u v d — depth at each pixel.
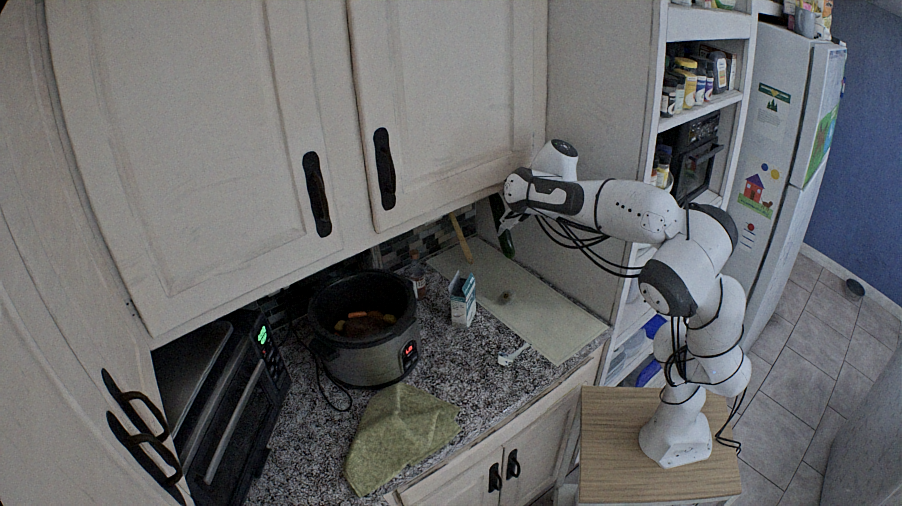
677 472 1.033
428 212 1.087
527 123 1.150
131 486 0.324
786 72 1.234
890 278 2.266
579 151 1.169
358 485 0.933
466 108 1.013
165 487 0.420
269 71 0.714
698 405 0.955
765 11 1.177
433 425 1.051
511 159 1.174
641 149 1.006
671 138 1.280
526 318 1.358
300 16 0.691
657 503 0.994
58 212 0.423
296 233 0.899
